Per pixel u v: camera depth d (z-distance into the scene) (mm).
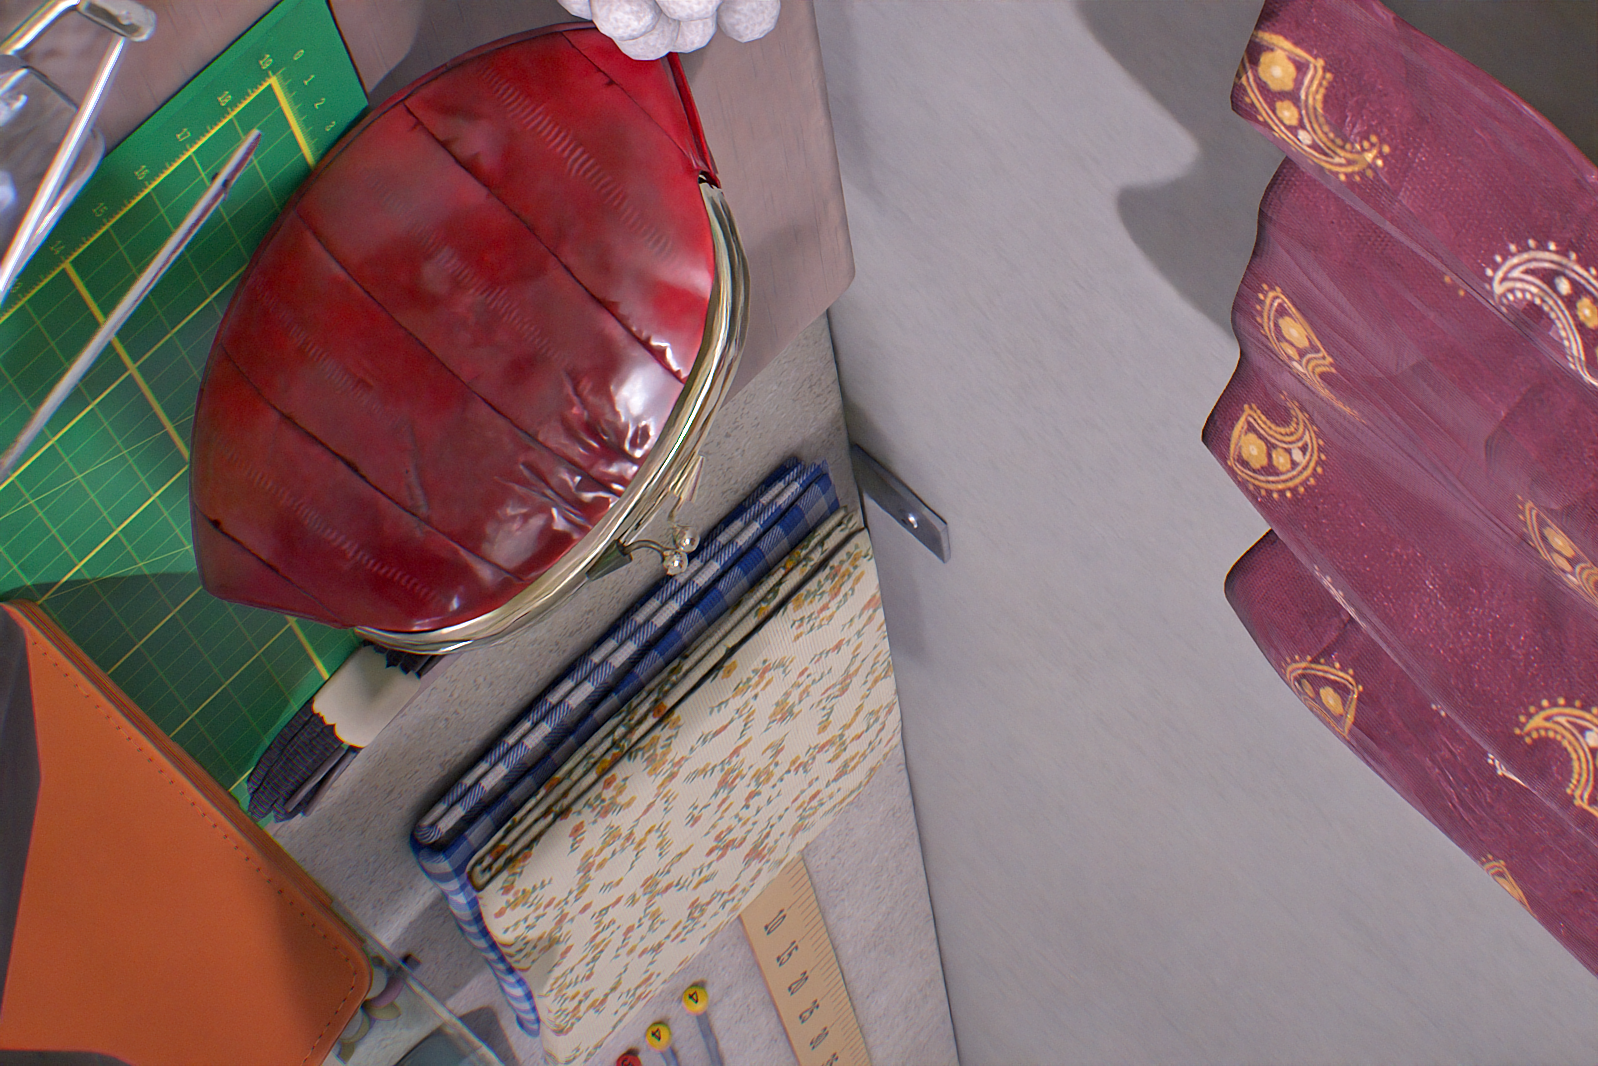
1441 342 571
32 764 323
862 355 1185
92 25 683
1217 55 809
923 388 1160
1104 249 949
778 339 1031
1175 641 1152
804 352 1174
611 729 1188
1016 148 944
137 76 705
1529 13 690
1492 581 630
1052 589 1214
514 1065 1424
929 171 1008
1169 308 944
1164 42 826
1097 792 1365
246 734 926
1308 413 637
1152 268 933
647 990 1351
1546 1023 1147
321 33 738
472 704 1155
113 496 796
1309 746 1125
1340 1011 1328
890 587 1377
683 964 1370
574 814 1177
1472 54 719
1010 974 1743
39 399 747
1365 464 634
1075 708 1302
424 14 770
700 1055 1613
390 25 763
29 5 663
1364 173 530
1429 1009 1237
